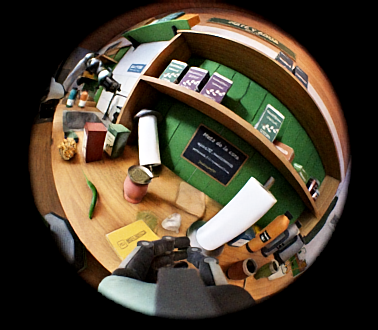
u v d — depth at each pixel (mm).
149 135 451
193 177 599
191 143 557
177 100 537
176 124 566
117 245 112
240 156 502
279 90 302
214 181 572
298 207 422
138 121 506
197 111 523
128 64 580
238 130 379
